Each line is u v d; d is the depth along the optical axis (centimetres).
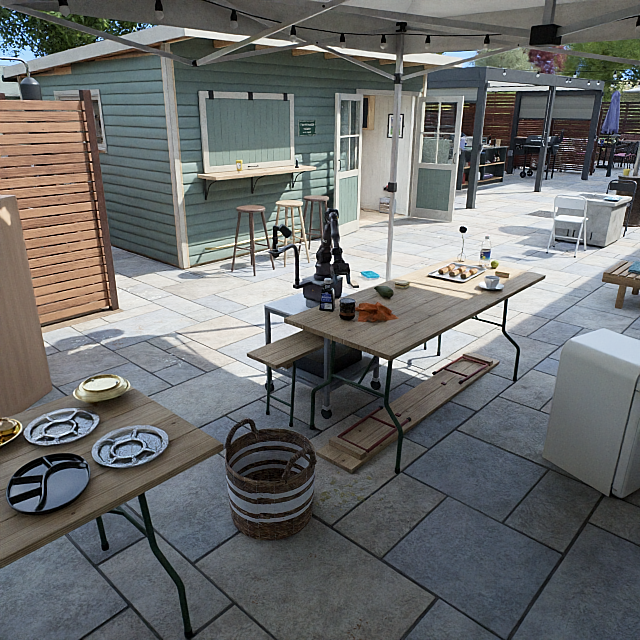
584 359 269.7
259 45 644.1
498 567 229.9
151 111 610.9
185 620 194.7
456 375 390.5
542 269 661.0
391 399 362.6
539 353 432.8
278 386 378.3
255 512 237.4
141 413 199.9
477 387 378.9
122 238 731.9
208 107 616.5
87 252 486.5
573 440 283.6
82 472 166.0
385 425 327.6
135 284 594.1
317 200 684.5
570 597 216.1
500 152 1435.4
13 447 179.4
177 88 587.2
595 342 276.6
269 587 219.6
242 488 235.1
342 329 277.4
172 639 197.7
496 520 256.9
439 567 229.7
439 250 747.0
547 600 214.7
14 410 336.1
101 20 1954.4
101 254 496.6
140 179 665.1
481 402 359.6
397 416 337.3
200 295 560.9
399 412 341.8
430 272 369.1
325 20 380.5
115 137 677.9
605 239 757.5
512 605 212.3
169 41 562.1
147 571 226.7
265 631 201.6
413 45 437.0
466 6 384.6
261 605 211.6
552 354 431.0
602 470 272.2
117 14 277.2
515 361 383.0
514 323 493.0
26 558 232.7
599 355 265.1
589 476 279.2
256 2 335.6
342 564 230.9
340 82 767.1
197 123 615.6
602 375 262.8
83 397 200.1
